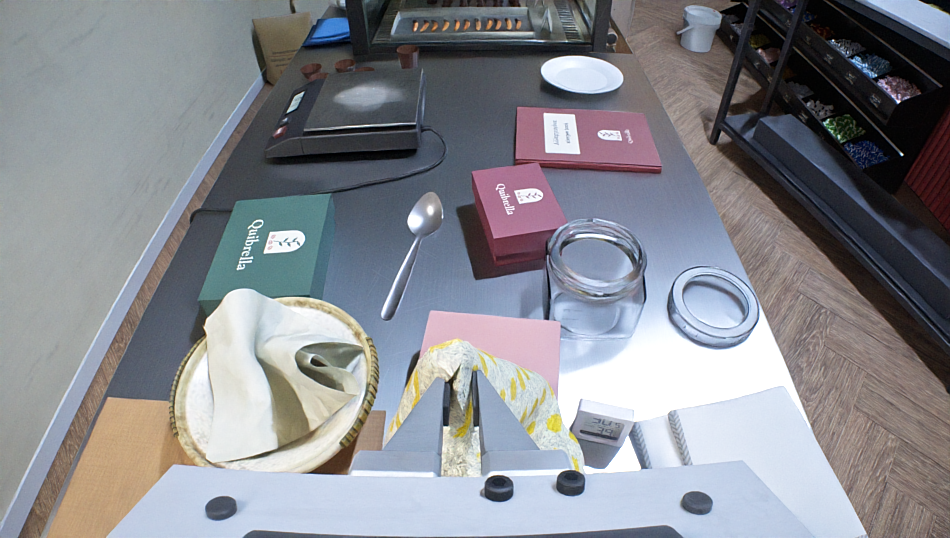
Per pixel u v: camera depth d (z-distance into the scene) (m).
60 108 1.316
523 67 0.939
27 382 1.189
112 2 1.504
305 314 0.460
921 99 1.750
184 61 1.995
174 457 0.409
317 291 0.517
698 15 3.105
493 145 0.751
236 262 0.518
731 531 0.084
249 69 2.644
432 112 0.819
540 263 0.585
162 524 0.081
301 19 2.590
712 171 2.230
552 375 0.428
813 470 0.385
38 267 1.249
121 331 1.584
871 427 1.345
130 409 0.439
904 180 2.069
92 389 1.420
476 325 0.465
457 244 0.606
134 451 0.409
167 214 1.911
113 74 1.548
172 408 0.376
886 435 1.324
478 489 0.100
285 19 2.584
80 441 1.295
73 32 1.340
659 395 0.466
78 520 0.361
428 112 0.819
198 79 2.122
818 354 1.538
